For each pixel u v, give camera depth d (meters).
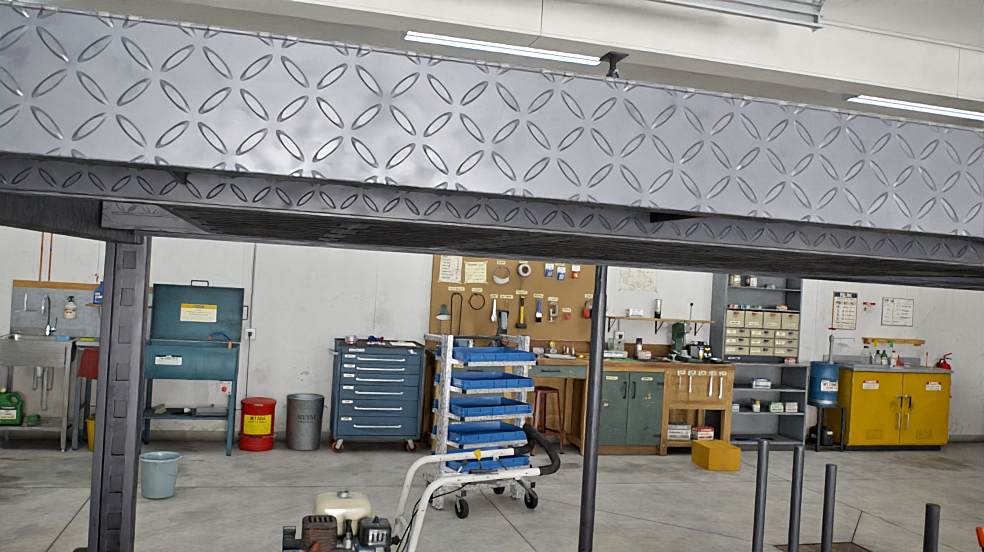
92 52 0.603
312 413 6.963
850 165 0.780
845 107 5.959
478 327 7.729
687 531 5.260
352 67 0.654
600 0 3.795
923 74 4.287
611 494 6.101
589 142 0.708
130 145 0.610
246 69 0.632
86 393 6.834
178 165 0.619
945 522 5.798
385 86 0.661
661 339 8.295
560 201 0.713
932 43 4.303
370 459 6.792
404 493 3.419
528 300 7.860
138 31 0.611
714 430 8.223
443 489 5.420
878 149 0.788
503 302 7.793
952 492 6.753
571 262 2.756
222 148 0.628
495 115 0.686
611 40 3.810
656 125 0.725
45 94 0.594
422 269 7.639
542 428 7.720
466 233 1.319
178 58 0.619
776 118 0.758
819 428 8.247
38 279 6.773
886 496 6.497
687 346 8.186
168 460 5.263
